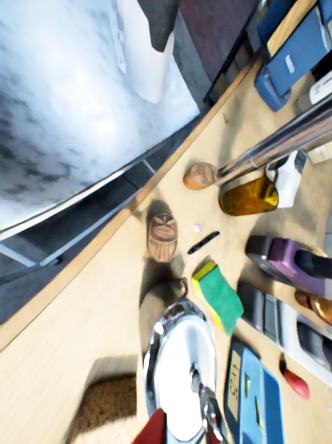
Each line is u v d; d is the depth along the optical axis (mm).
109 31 389
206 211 277
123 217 197
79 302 159
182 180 262
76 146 301
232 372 223
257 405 233
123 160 344
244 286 261
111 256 180
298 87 542
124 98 377
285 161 354
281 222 393
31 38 310
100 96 348
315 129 168
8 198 244
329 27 379
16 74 287
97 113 336
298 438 260
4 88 276
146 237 197
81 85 333
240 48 1603
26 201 251
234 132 369
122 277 182
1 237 255
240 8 2206
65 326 153
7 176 249
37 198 257
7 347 139
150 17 305
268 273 300
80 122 315
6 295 742
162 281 207
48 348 147
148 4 297
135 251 196
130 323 178
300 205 450
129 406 151
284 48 401
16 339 141
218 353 228
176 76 481
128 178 1113
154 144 397
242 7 2227
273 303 227
